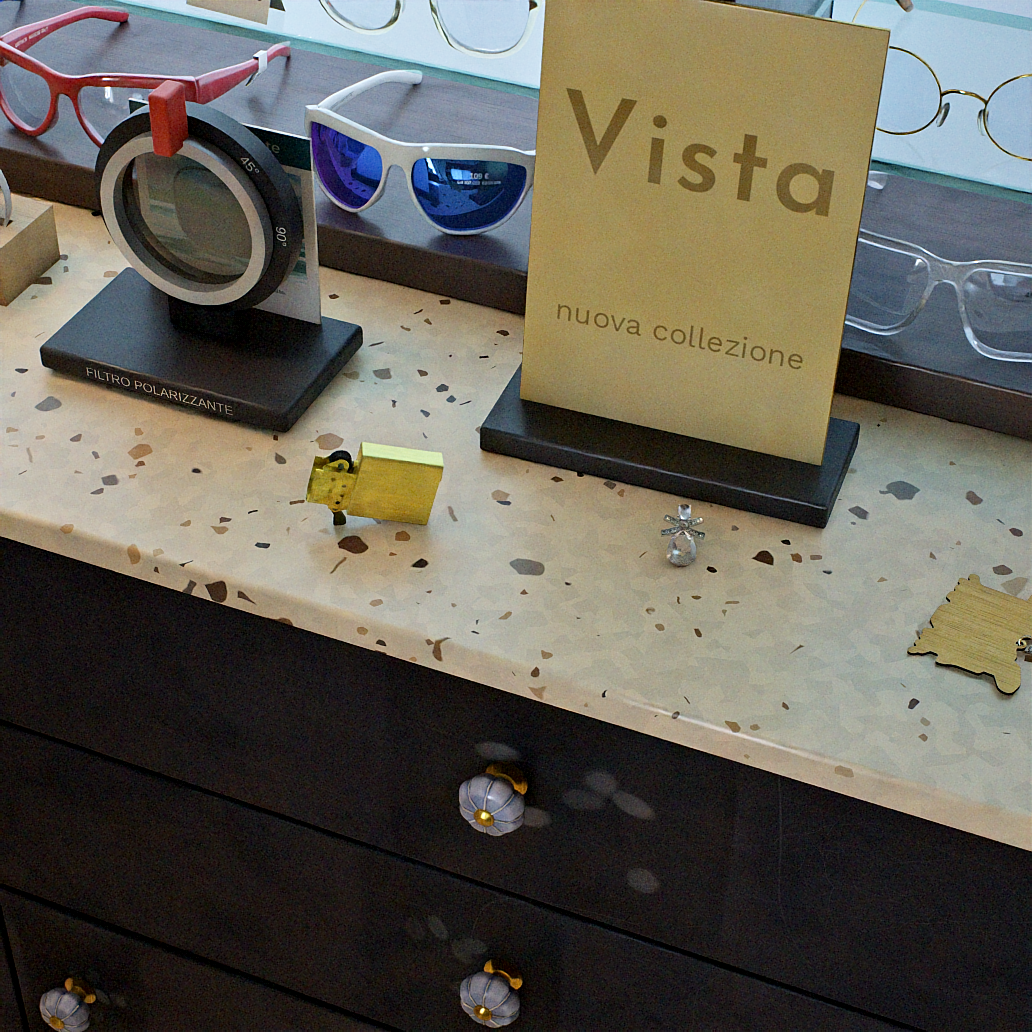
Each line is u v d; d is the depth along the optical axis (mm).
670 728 840
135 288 1047
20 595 997
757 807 878
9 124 1157
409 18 1204
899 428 989
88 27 1255
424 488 912
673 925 948
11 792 1104
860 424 991
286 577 896
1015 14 1056
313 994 1104
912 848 856
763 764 831
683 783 888
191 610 951
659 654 861
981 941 872
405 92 1194
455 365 1025
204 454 965
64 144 1139
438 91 1195
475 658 862
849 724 830
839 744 821
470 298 1066
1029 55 1066
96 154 1131
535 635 869
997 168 1111
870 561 911
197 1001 1156
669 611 883
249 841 1043
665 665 856
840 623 878
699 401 947
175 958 1138
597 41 875
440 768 947
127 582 958
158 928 1126
